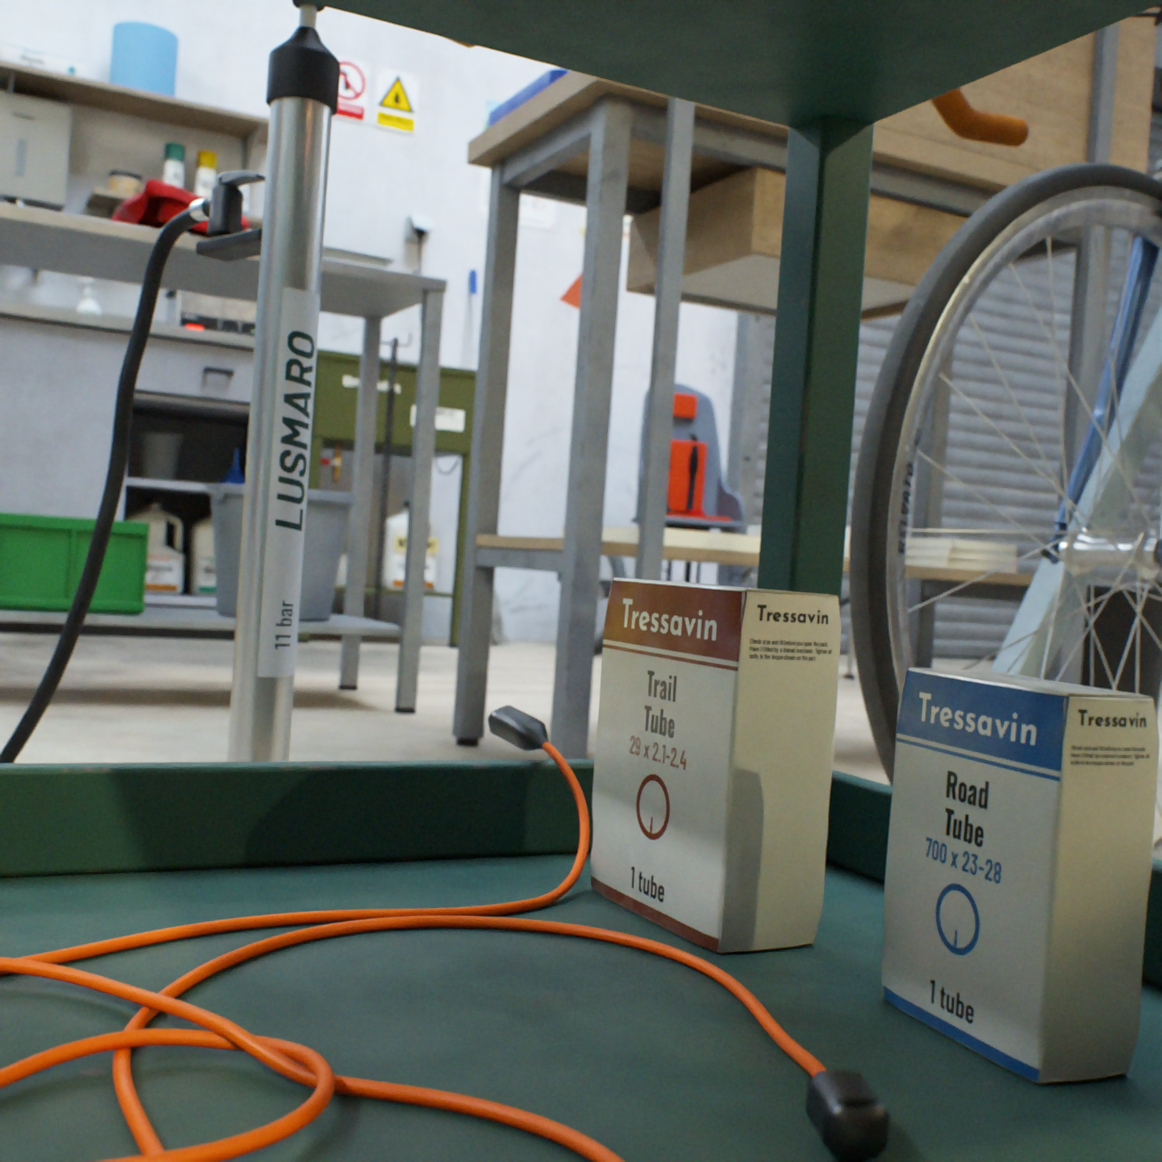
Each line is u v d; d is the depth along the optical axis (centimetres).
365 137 447.7
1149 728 34.5
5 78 386.6
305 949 40.8
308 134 73.8
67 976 35.3
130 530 221.9
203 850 49.6
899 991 38.8
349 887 48.6
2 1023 33.1
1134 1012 34.5
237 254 79.7
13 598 213.6
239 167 429.1
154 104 400.7
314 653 358.6
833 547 60.6
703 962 41.1
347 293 246.6
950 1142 29.9
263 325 74.0
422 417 238.1
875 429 96.4
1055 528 120.3
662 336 170.0
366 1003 36.3
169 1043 31.4
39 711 86.8
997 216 102.8
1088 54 204.8
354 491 271.3
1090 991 33.9
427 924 43.9
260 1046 30.8
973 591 231.6
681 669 45.8
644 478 171.0
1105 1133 31.0
